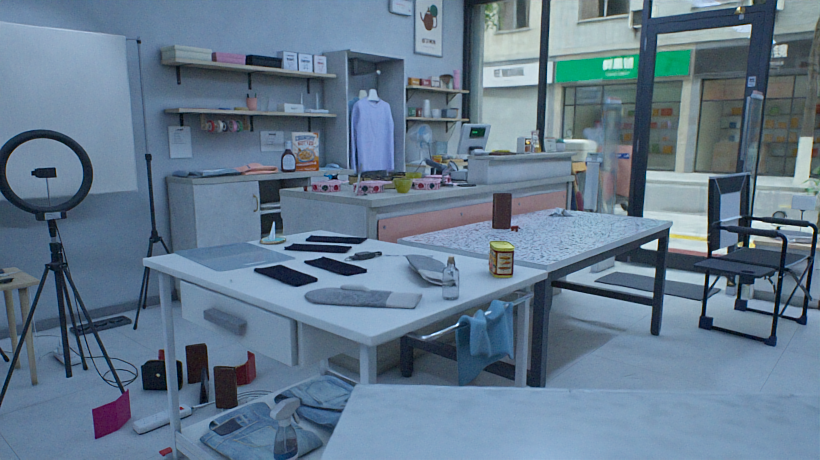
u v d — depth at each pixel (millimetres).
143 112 3448
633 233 2858
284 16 4459
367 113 4856
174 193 3851
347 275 1506
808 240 3927
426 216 2925
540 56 5630
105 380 2621
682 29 4742
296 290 1371
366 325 1123
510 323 1363
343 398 2006
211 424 1837
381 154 5039
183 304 1556
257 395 2580
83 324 3476
